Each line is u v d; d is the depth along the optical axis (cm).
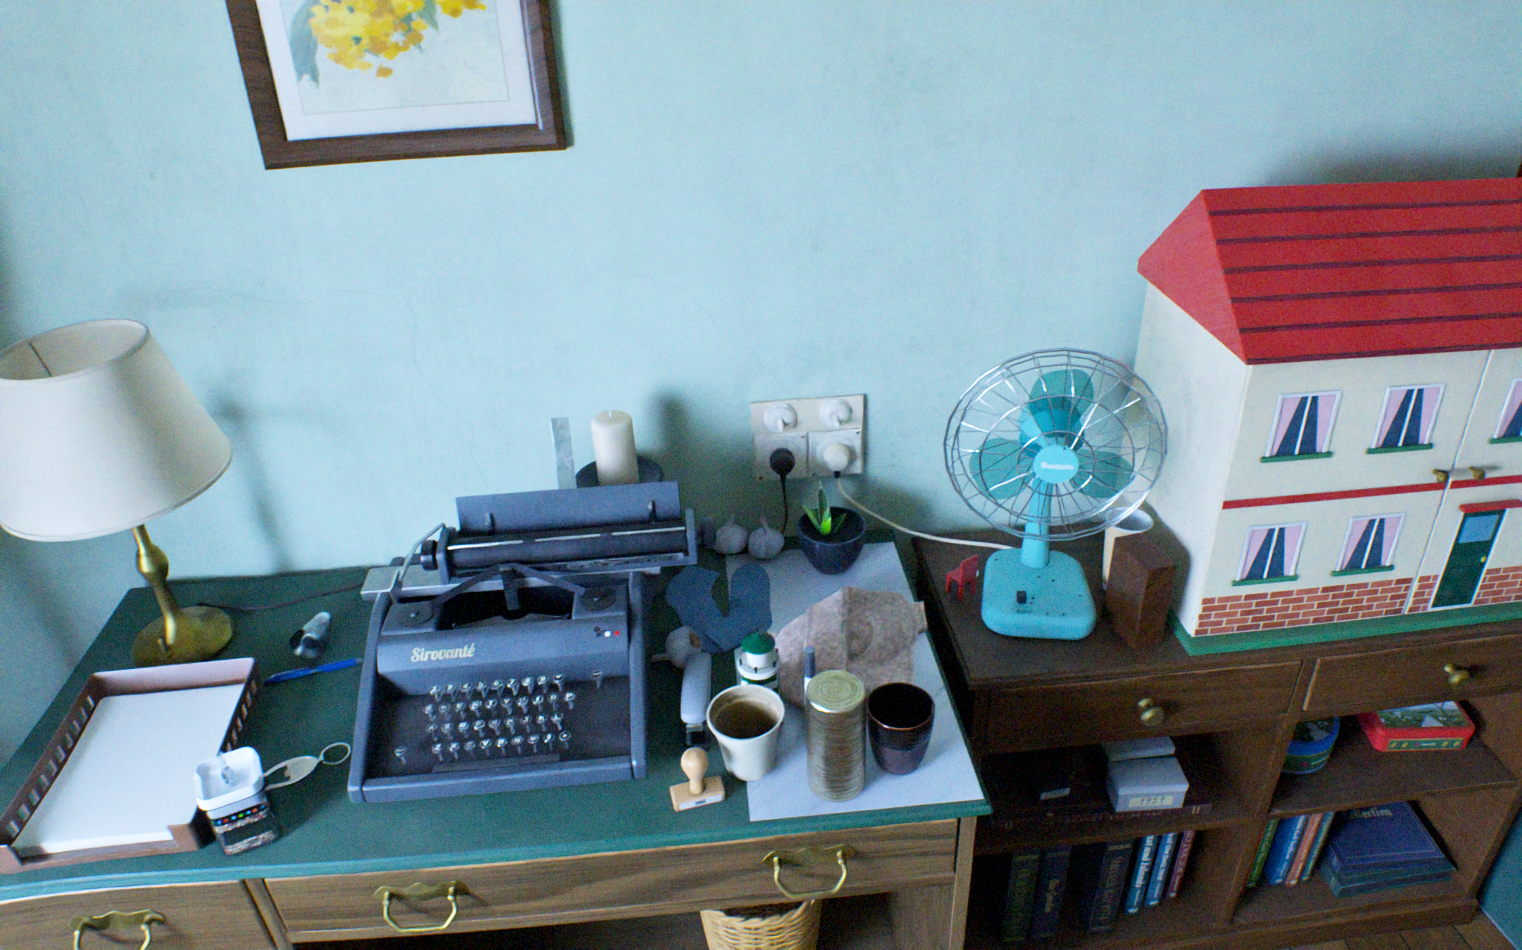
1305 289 125.5
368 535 166.2
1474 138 149.6
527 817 121.2
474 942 183.8
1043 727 148.5
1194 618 144.4
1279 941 182.0
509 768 122.6
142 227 138.3
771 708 126.0
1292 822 177.4
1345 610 146.1
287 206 139.1
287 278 144.1
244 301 145.1
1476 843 178.5
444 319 149.3
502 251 145.1
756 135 140.4
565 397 157.2
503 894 121.8
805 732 131.4
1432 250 128.1
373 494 162.5
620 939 183.8
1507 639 149.4
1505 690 155.5
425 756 125.3
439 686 127.6
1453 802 183.7
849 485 170.0
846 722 115.1
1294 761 170.1
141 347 126.9
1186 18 137.7
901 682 125.3
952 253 151.5
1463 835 181.6
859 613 146.5
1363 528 138.8
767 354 156.7
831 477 168.9
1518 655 151.4
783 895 127.0
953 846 124.9
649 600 147.8
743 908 183.7
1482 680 153.3
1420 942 183.0
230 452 140.1
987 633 150.3
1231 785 170.5
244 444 156.1
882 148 142.9
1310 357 122.2
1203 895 183.8
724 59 135.1
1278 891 184.2
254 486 159.9
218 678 140.6
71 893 116.0
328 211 140.0
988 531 173.0
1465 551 142.9
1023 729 148.3
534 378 155.2
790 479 168.3
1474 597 147.6
